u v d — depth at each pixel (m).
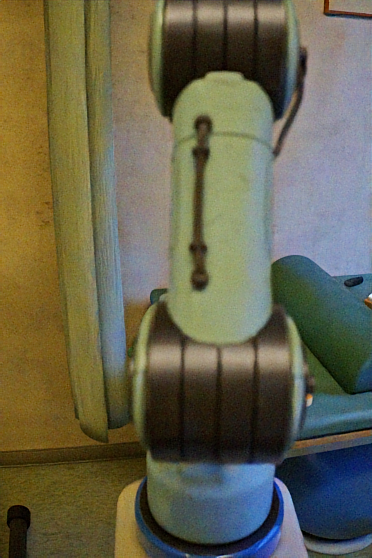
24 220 1.358
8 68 1.211
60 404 1.587
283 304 1.282
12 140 1.277
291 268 1.344
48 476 1.606
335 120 1.410
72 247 1.049
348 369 1.003
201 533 0.596
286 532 0.685
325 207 1.501
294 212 1.490
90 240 1.038
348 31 1.323
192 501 0.578
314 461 1.214
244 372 0.333
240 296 0.347
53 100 0.961
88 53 0.939
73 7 0.878
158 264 1.474
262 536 0.620
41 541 1.364
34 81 1.234
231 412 0.330
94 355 1.133
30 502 1.498
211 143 0.353
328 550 1.317
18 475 1.601
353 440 0.996
